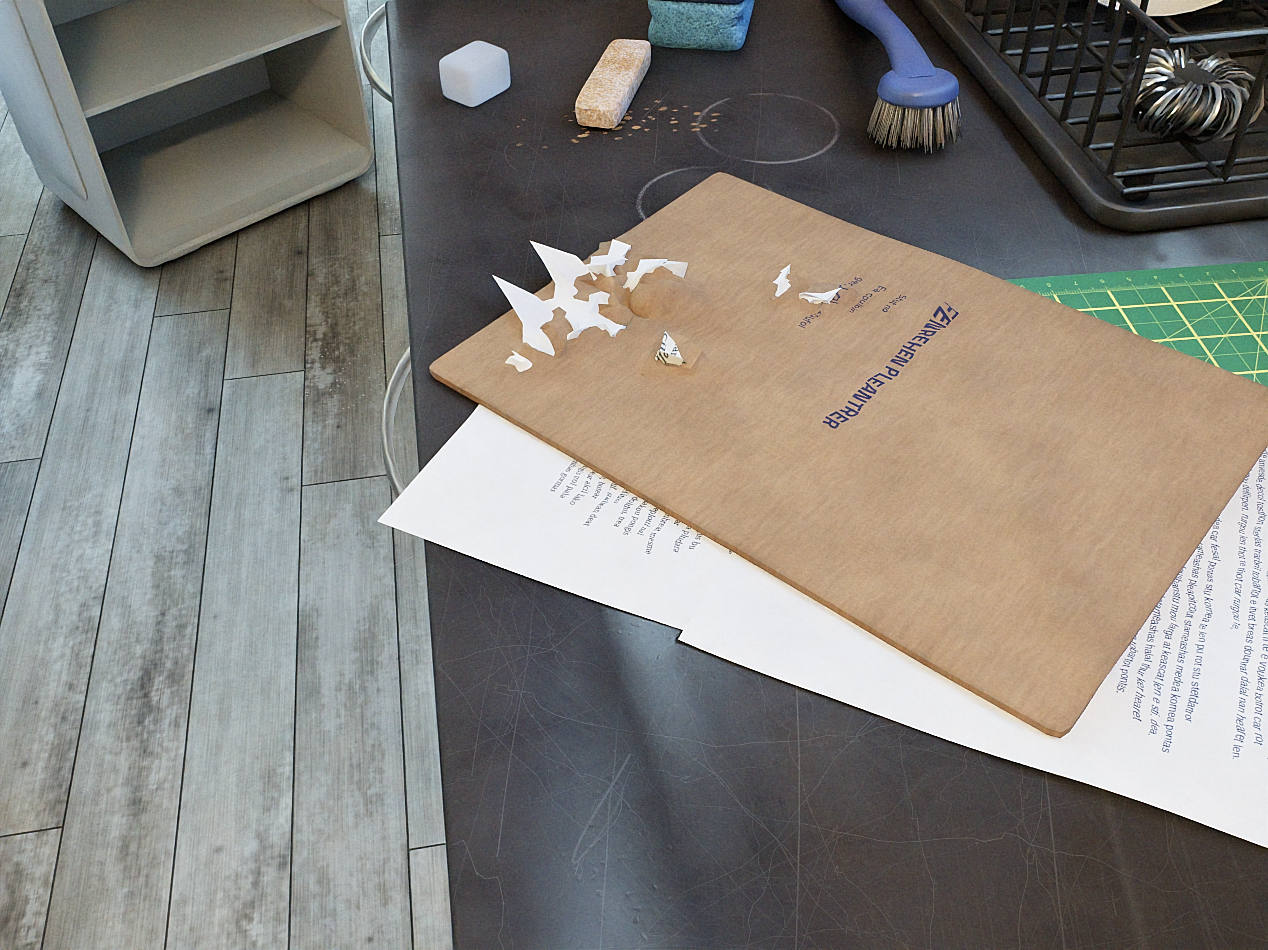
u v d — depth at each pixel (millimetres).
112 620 1614
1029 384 503
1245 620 418
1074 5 738
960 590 427
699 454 481
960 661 406
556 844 366
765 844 365
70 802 1419
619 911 350
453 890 356
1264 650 409
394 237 2260
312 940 1295
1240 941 341
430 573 444
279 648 1576
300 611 1620
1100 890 353
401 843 1375
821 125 677
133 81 2041
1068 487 460
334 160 2353
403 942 1292
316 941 1294
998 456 471
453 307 560
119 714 1506
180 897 1332
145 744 1474
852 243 585
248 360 2005
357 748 1466
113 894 1336
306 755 1460
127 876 1351
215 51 2118
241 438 1868
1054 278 564
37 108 2083
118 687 1535
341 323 2073
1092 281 562
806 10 785
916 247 580
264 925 1308
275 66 2504
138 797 1422
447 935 1297
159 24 2200
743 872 358
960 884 355
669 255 580
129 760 1458
